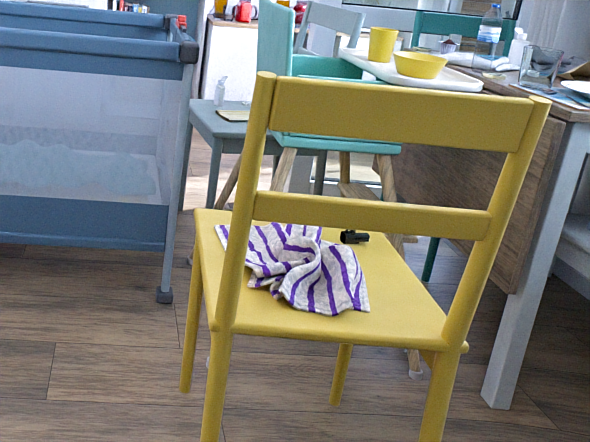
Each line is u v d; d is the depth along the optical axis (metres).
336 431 1.307
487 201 1.393
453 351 0.907
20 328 1.548
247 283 1.016
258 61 1.649
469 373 1.540
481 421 1.381
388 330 0.924
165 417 1.302
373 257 1.149
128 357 1.479
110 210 1.645
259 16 1.625
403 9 2.310
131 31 2.126
